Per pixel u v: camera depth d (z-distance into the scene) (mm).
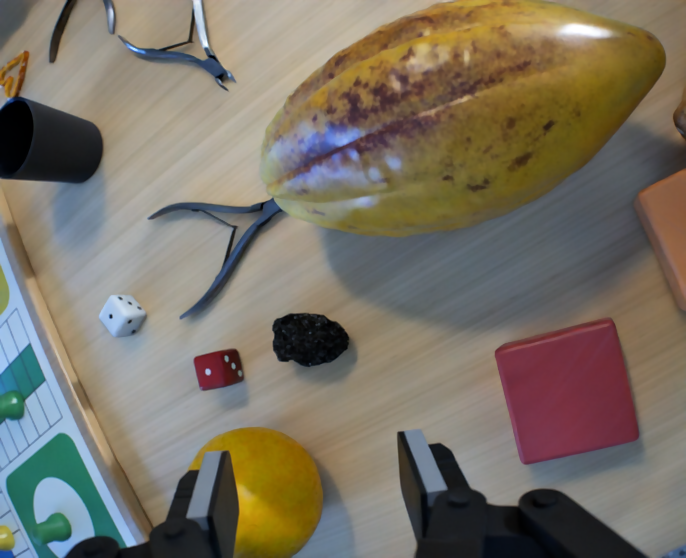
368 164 210
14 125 347
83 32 386
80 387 380
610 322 232
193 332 343
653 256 243
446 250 282
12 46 423
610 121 195
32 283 395
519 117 188
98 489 364
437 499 130
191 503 138
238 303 330
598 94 187
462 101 190
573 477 257
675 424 238
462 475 147
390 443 294
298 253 315
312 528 272
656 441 242
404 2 289
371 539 299
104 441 370
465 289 279
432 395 285
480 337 276
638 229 246
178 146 347
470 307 278
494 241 273
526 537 119
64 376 375
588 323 242
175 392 350
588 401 235
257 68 325
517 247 268
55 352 380
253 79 326
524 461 246
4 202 413
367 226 237
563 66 184
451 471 150
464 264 279
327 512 309
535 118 188
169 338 351
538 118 188
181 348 347
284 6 318
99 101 376
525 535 119
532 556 120
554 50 184
